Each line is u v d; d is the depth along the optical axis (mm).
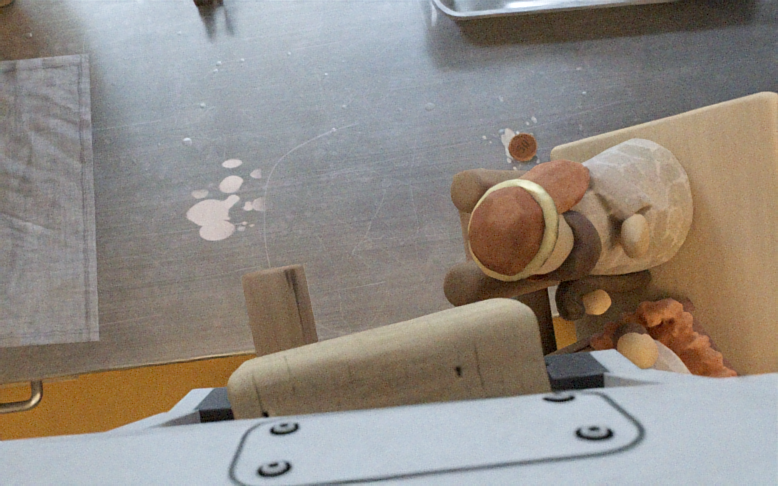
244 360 1531
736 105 165
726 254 173
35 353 575
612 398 71
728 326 176
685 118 174
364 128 566
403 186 560
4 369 576
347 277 558
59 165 585
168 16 589
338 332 555
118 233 577
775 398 65
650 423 63
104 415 1548
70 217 581
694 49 549
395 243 557
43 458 76
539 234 132
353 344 104
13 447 82
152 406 1540
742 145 165
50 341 574
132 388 1547
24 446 81
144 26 590
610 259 154
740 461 54
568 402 71
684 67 548
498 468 58
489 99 560
